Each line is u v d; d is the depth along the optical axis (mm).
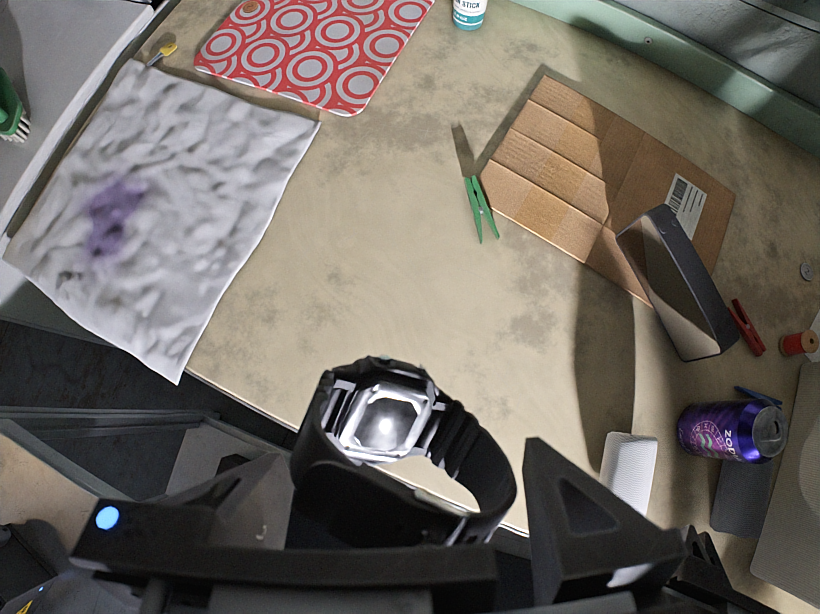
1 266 510
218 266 469
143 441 1297
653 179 486
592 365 446
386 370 150
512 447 429
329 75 521
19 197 499
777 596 382
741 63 465
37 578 381
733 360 443
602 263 464
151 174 498
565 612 66
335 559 73
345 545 1002
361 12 545
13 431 465
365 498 103
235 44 538
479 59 529
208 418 1179
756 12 399
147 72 530
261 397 443
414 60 529
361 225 481
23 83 530
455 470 159
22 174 493
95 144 511
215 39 542
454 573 69
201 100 518
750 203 485
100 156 506
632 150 495
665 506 411
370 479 103
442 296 463
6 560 373
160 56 536
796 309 454
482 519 108
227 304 464
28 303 585
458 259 471
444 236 477
